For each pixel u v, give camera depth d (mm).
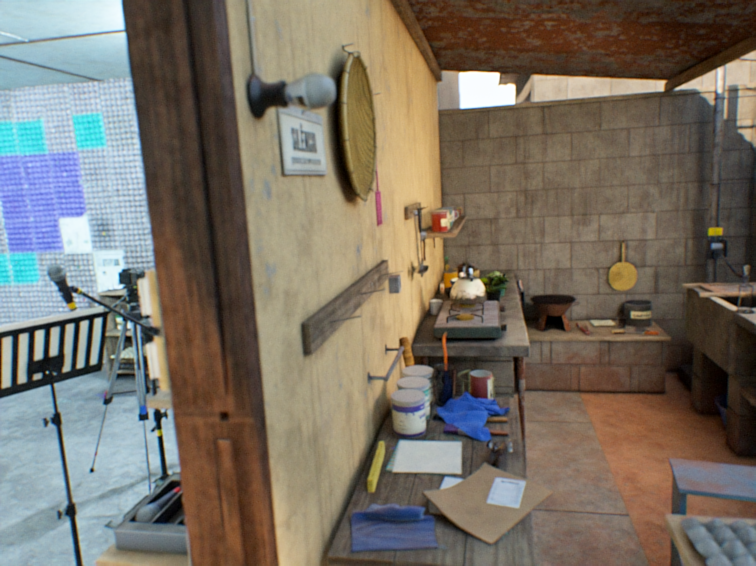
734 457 3192
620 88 5705
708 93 4155
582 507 2779
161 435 2469
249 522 1012
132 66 905
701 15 2564
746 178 4204
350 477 1601
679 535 1335
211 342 955
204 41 875
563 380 4242
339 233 1541
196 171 906
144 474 3356
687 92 4168
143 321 5201
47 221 5363
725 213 4270
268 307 1046
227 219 919
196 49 880
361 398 1751
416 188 3140
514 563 1235
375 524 1399
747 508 2721
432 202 3968
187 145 902
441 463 1675
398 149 2557
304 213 1258
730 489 2045
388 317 2227
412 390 1920
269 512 1031
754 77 5471
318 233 1355
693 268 4379
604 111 4306
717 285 3649
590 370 4189
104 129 5090
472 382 2089
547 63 3840
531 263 4604
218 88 884
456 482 1571
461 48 3631
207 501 1021
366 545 1321
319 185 1372
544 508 2787
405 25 2809
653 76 4008
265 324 1030
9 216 5420
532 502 1451
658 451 3300
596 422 3718
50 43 3755
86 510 3010
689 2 2423
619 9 2556
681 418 3712
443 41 3443
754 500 1995
